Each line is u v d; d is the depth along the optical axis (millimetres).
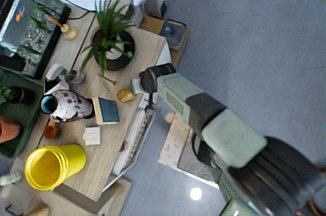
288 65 1568
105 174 883
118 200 1642
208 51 1683
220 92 1633
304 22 1580
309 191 226
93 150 904
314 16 1573
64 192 1135
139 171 1677
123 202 1639
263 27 1628
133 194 1667
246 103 1591
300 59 1558
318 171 226
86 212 1055
